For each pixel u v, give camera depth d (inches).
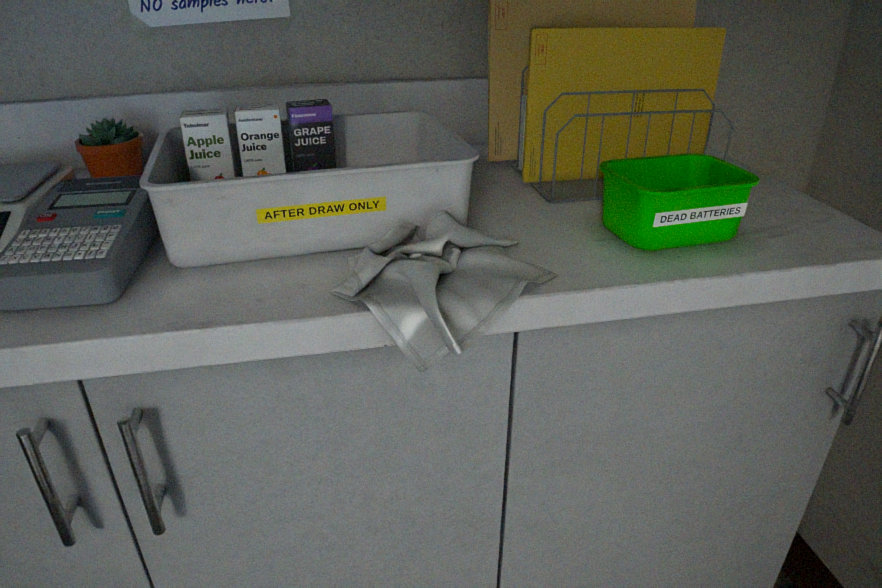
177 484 24.68
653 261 25.17
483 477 27.87
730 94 43.29
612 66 31.01
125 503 24.61
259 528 26.64
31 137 34.62
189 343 20.84
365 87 37.20
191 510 25.44
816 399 30.14
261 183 23.48
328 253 25.80
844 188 44.58
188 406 23.11
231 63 36.04
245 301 22.33
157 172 25.17
